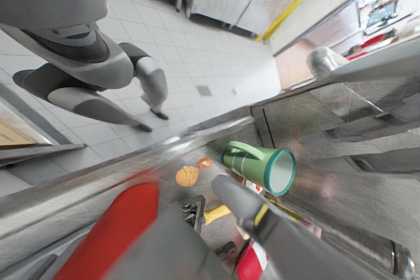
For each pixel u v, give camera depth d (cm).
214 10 91.5
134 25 75.6
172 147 13.2
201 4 83.7
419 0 332.8
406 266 10.0
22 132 42.3
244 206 5.4
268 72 182.5
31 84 16.8
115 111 28.2
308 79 168.8
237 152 16.6
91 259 5.1
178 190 15.7
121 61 19.3
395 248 11.1
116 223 7.1
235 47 134.3
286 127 20.4
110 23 68.5
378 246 11.6
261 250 23.7
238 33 136.3
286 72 224.0
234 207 5.5
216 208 18.4
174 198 15.4
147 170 11.6
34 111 54.1
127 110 75.4
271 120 22.1
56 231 9.4
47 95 17.8
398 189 13.5
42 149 41.5
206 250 5.5
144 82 29.8
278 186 13.9
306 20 137.7
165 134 90.8
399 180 13.0
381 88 10.3
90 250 5.5
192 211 14.4
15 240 8.3
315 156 19.3
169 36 89.2
